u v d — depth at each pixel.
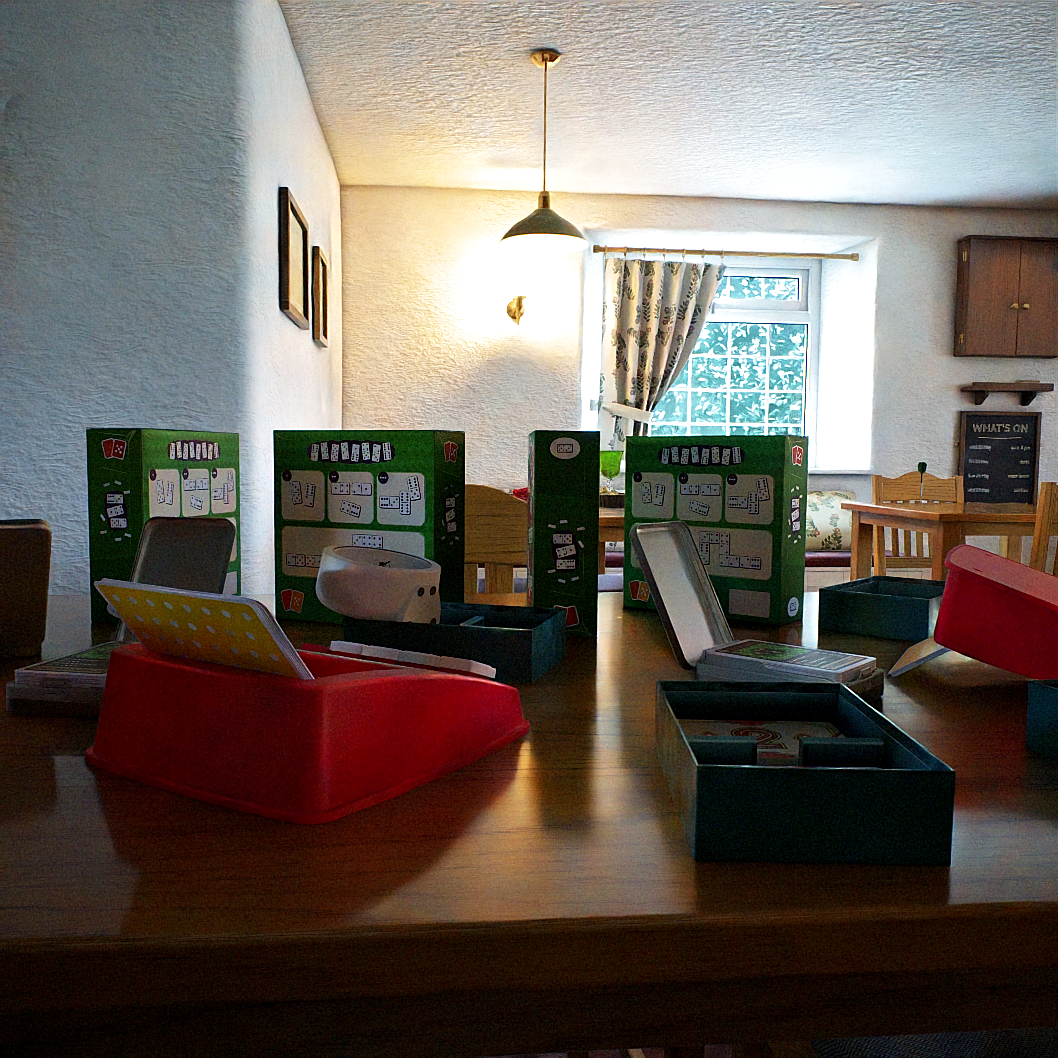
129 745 0.466
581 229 4.740
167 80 2.337
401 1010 0.354
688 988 0.365
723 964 0.327
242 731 0.426
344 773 0.417
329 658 0.511
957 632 0.641
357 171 4.401
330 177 4.160
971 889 0.348
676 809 0.422
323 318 3.756
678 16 2.826
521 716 0.540
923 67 3.182
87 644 0.778
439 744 0.468
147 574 0.706
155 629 0.464
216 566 0.700
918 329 4.940
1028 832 0.402
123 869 0.358
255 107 2.416
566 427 4.804
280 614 0.903
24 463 2.376
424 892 0.341
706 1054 1.440
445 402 4.741
